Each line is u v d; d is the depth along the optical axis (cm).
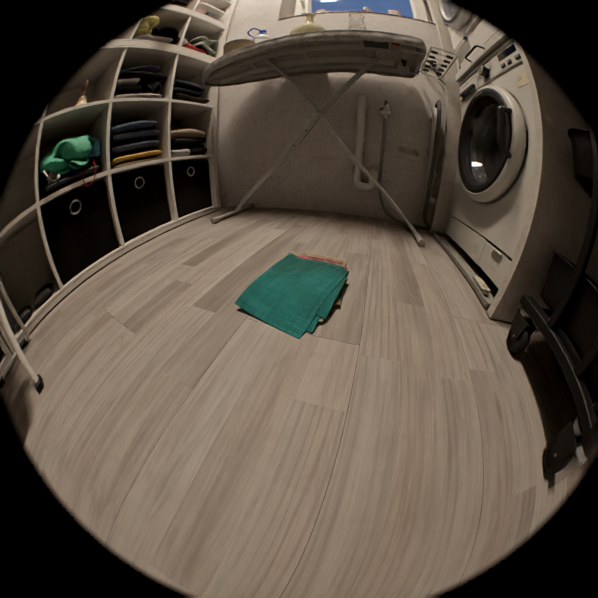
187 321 31.5
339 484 13.5
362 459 15.7
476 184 43.8
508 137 20.6
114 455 10.0
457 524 6.3
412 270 51.0
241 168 103.9
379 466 14.8
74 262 36.8
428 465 13.9
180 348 26.4
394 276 47.4
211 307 35.1
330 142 84.3
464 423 17.2
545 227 18.6
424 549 5.0
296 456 16.1
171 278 43.6
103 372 19.1
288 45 31.8
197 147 85.9
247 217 93.9
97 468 6.9
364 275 47.0
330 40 31.0
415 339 30.1
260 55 40.4
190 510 8.8
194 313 33.4
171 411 18.0
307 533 8.9
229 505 10.5
